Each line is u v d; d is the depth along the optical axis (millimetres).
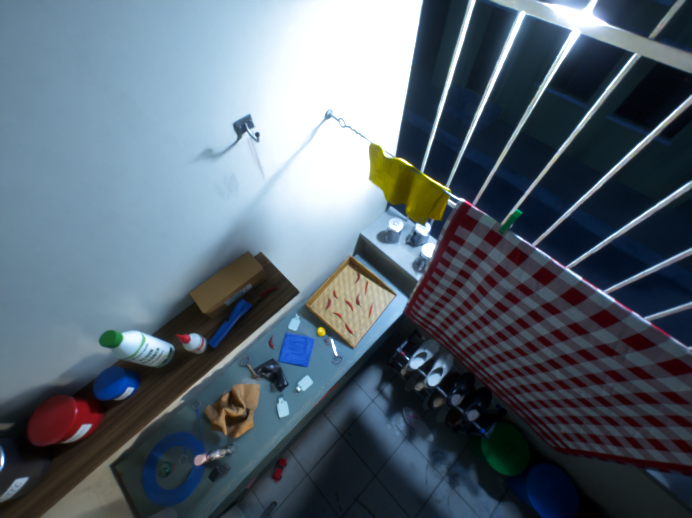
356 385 2081
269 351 1381
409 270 1394
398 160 702
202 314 882
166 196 611
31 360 632
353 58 731
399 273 1585
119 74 432
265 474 1853
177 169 590
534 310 663
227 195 725
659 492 1122
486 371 1056
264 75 593
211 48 495
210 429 1237
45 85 386
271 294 906
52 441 653
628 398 627
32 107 390
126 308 727
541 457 1762
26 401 692
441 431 1936
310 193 972
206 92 535
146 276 708
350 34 678
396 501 1772
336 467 1860
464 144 979
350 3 627
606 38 582
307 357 1361
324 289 1504
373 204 1399
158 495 1134
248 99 602
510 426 1690
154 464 1181
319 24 607
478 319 871
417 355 1627
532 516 1723
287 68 620
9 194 431
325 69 692
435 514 1739
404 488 1801
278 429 1230
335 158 946
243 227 844
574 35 616
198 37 472
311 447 1914
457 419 1680
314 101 730
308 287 1488
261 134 681
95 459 716
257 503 1786
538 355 761
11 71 358
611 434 752
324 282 1460
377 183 820
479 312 842
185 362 818
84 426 705
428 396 1964
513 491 1744
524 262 599
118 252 615
